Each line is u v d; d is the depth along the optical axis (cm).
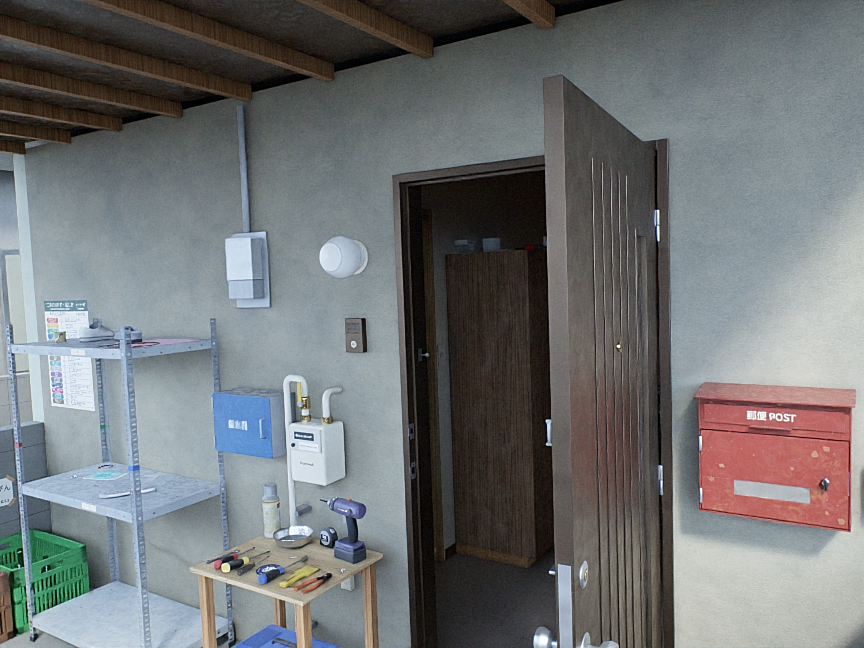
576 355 130.0
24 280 405.9
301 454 274.3
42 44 220.4
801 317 189.7
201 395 328.2
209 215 315.4
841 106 181.0
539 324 395.9
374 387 271.7
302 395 278.8
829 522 178.6
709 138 198.8
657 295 823.5
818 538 191.7
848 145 180.8
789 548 195.9
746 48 191.9
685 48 200.4
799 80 185.6
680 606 213.7
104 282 363.2
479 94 237.2
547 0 214.5
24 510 332.4
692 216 203.0
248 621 322.6
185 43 240.9
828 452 177.5
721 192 198.2
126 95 295.9
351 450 280.6
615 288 157.9
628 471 172.0
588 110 138.0
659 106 205.6
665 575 214.3
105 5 191.0
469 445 410.9
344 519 251.8
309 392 290.6
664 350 209.1
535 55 225.2
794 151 187.6
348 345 273.4
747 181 194.4
